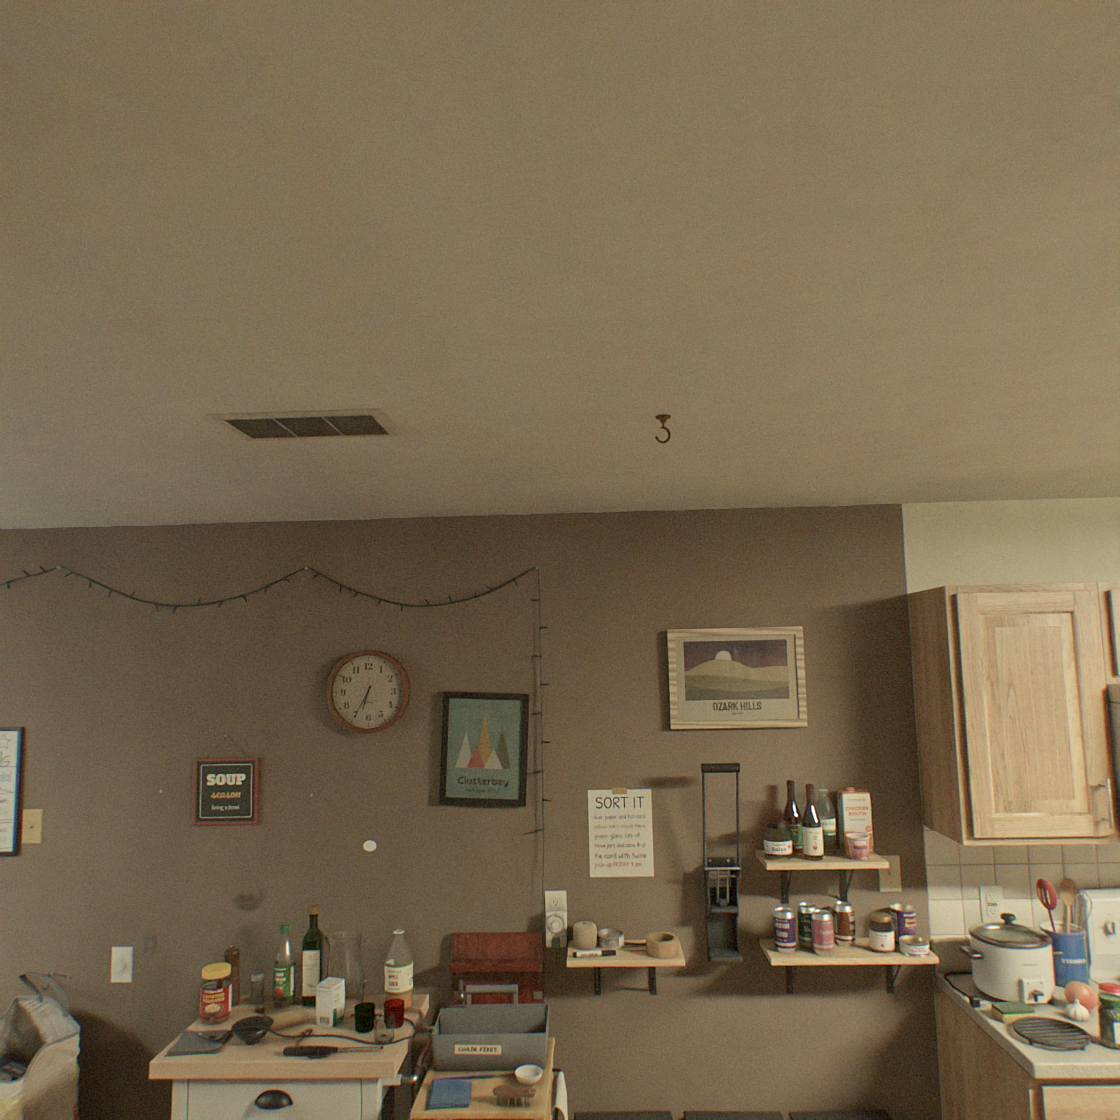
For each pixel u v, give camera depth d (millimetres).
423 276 1124
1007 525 2886
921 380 1599
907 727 2828
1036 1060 2126
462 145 841
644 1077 2743
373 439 1932
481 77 744
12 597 2998
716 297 1210
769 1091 2724
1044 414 1849
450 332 1317
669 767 2845
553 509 2877
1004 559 2874
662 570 2917
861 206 973
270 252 1050
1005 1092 2263
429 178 897
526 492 2577
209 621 2961
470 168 881
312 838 2867
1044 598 2537
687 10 672
